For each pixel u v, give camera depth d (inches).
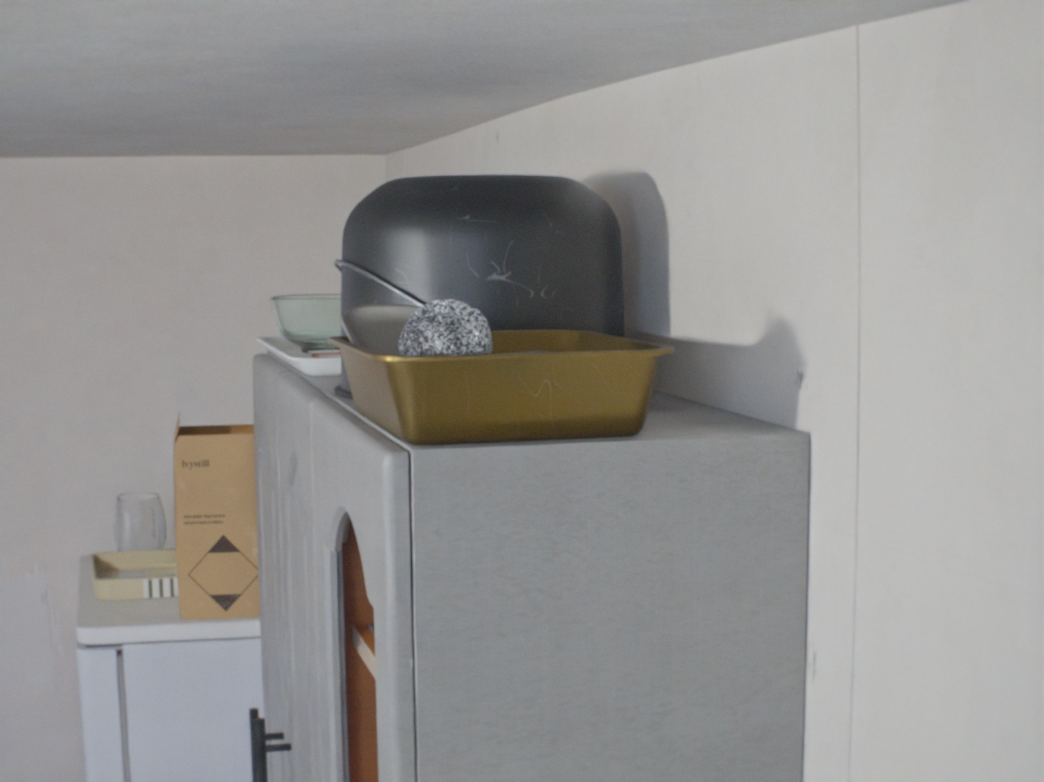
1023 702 36.61
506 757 46.40
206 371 114.25
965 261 38.87
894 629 42.99
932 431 40.77
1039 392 35.81
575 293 57.28
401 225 56.77
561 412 46.39
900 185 41.98
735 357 53.59
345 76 59.04
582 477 46.26
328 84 62.46
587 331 55.02
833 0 38.63
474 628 45.84
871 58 43.23
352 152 112.08
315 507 59.61
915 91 40.93
